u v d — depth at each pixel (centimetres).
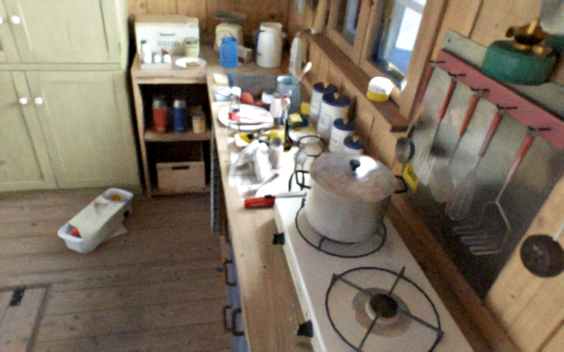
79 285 200.7
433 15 104.9
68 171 243.6
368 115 150.0
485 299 93.5
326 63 192.1
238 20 230.9
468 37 95.0
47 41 198.2
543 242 74.0
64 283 201.0
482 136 91.0
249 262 105.2
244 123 168.7
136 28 222.3
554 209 74.2
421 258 111.3
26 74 204.9
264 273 102.5
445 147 104.6
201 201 263.2
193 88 276.4
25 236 225.3
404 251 101.9
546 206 75.9
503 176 85.4
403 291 91.1
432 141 103.1
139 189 263.0
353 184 93.1
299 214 110.8
